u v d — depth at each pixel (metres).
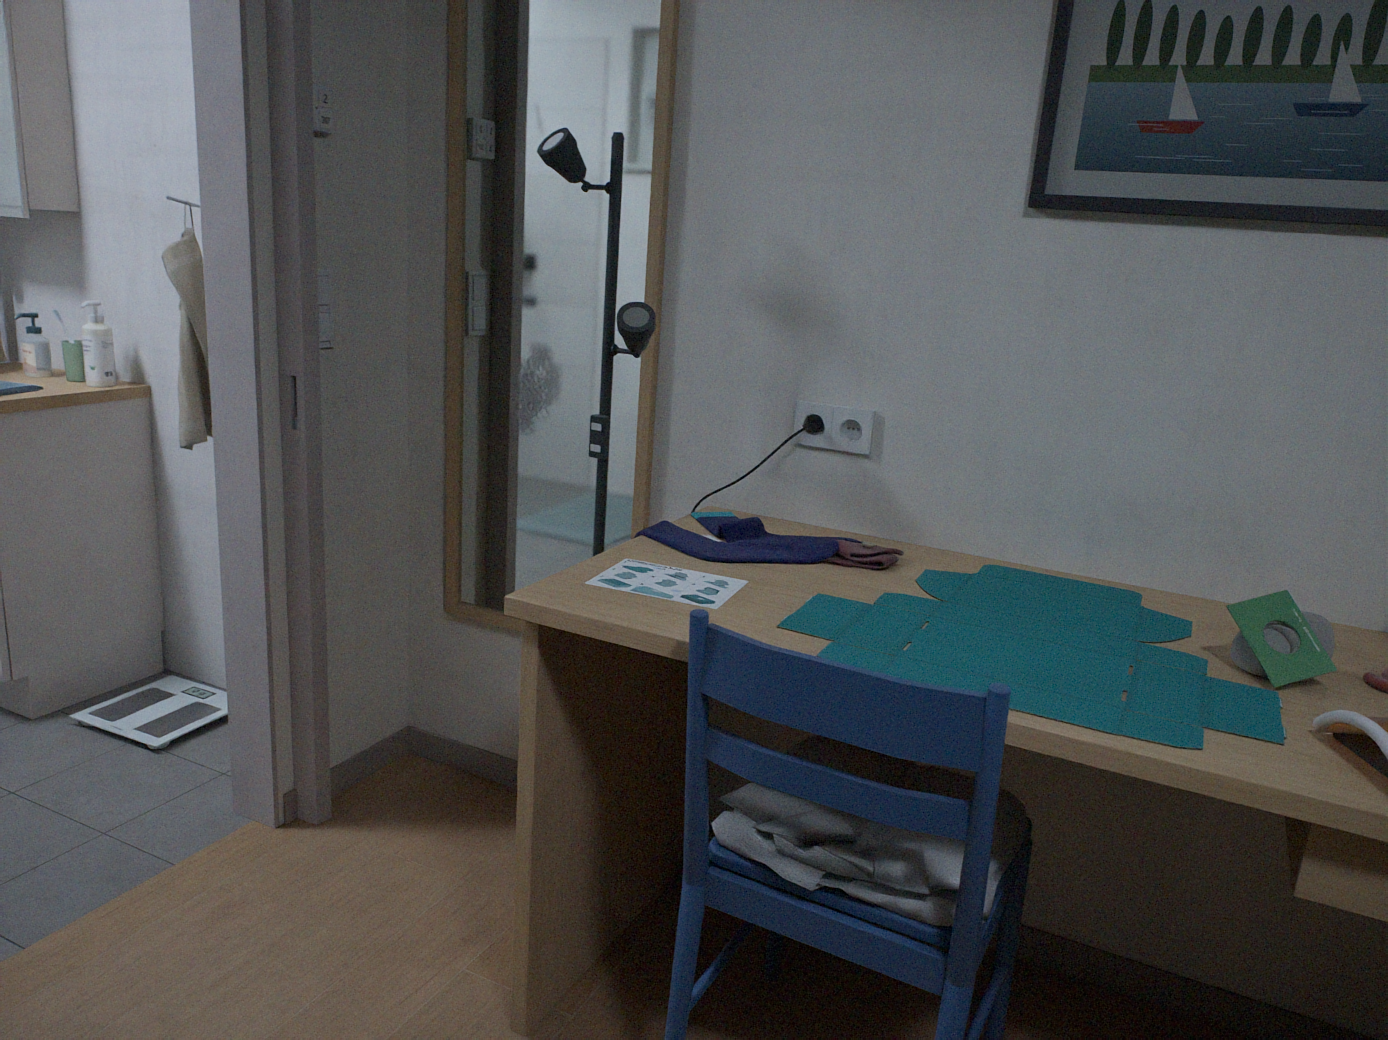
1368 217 1.500
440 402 2.337
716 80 1.902
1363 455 1.585
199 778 2.420
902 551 1.794
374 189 2.171
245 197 1.898
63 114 2.637
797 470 1.995
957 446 1.852
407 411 2.384
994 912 1.411
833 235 1.869
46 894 1.984
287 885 2.061
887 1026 1.801
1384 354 1.546
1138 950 1.902
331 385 2.162
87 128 2.645
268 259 1.964
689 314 2.025
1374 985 1.738
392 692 2.517
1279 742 1.201
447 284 2.260
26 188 2.593
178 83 2.478
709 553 1.745
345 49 2.037
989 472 1.837
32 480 2.518
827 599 1.576
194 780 2.410
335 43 2.012
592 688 1.709
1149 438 1.711
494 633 2.411
